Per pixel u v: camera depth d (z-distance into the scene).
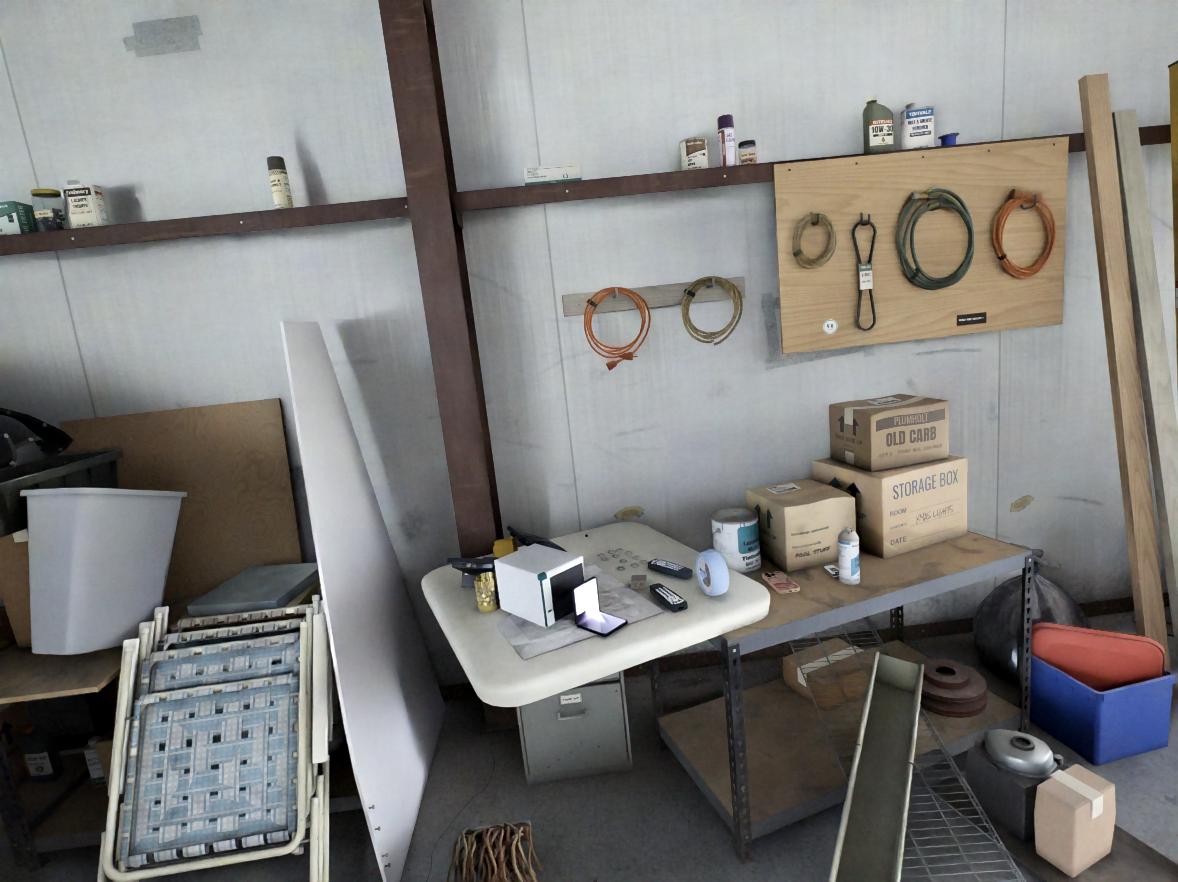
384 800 2.027
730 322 2.643
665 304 2.668
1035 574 2.623
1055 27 2.603
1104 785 1.794
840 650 2.508
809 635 3.034
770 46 2.543
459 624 1.907
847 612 1.932
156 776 1.805
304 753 1.812
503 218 2.607
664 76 2.542
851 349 2.776
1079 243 2.772
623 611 1.882
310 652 1.961
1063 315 2.822
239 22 2.410
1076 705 2.198
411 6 2.181
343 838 2.189
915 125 2.493
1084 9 2.597
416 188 2.286
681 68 2.541
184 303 2.584
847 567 2.056
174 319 2.591
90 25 2.379
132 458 2.631
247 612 2.106
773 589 2.087
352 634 2.109
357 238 2.584
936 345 2.808
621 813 2.171
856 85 2.590
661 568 2.131
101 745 2.236
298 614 2.117
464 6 2.443
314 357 2.403
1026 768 1.904
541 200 2.397
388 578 2.575
